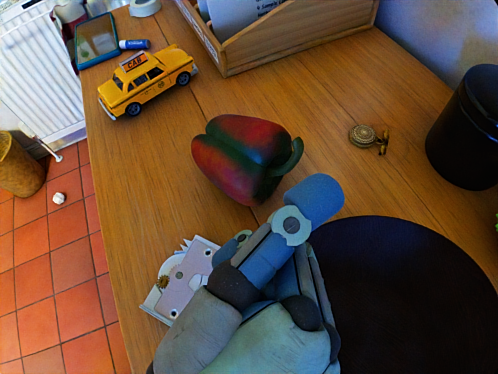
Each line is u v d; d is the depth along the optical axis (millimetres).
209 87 352
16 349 940
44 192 1297
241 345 77
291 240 91
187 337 80
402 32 368
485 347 153
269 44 345
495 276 205
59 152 1416
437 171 258
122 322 224
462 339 170
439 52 326
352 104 313
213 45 334
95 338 947
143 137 322
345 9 342
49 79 1003
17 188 1205
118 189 290
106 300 1013
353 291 215
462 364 162
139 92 320
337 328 203
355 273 217
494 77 197
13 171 1135
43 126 1152
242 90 343
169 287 224
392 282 210
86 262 1097
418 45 353
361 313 206
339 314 208
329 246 207
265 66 361
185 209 270
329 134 296
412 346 190
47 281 1071
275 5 355
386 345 193
